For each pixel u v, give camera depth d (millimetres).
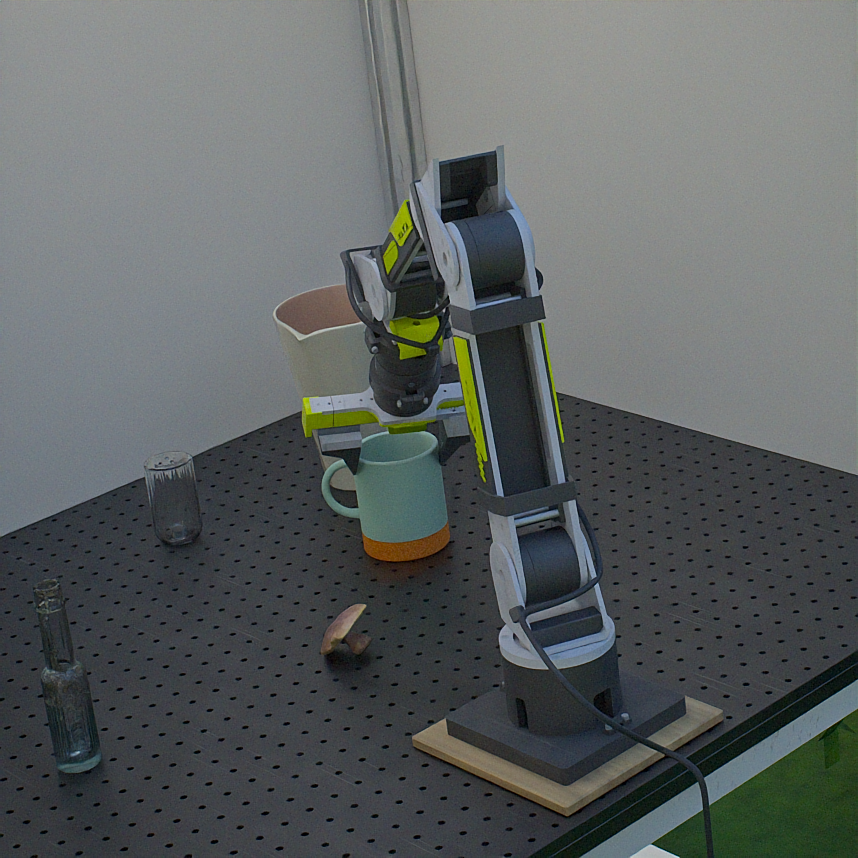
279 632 2151
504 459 1898
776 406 2409
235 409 2614
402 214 1936
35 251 2399
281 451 2571
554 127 2528
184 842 1822
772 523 2267
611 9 2411
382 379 2151
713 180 2378
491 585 2200
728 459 2426
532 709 1869
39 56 2366
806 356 2357
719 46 2317
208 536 2373
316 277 2666
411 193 1893
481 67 2585
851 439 2346
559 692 1857
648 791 1842
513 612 1846
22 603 2266
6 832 1864
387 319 2078
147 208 2488
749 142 2326
